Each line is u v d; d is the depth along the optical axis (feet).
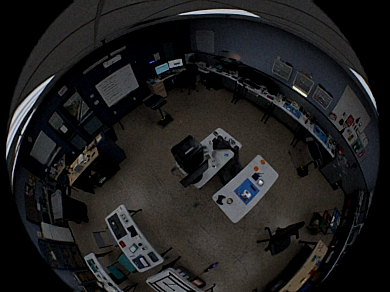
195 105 12.478
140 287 3.561
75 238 5.150
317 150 5.787
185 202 7.624
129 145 10.612
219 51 10.236
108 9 0.406
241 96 12.089
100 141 7.042
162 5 1.175
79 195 8.013
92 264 2.763
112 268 3.155
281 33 4.142
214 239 6.076
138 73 10.776
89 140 10.877
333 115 4.385
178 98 13.464
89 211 7.189
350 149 3.298
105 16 0.577
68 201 5.254
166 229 6.676
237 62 9.113
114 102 9.710
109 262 4.633
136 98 12.802
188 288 2.709
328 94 3.903
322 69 3.354
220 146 7.026
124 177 8.925
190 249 5.818
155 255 3.972
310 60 3.845
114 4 0.357
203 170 6.047
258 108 11.578
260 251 4.972
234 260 4.987
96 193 8.192
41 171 5.362
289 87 7.160
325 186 5.940
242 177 6.158
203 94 13.435
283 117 9.714
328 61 2.355
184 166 5.474
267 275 3.471
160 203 7.690
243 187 5.856
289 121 9.320
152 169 9.126
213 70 10.788
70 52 1.049
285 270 2.861
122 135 11.422
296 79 6.036
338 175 4.481
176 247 5.940
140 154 9.959
